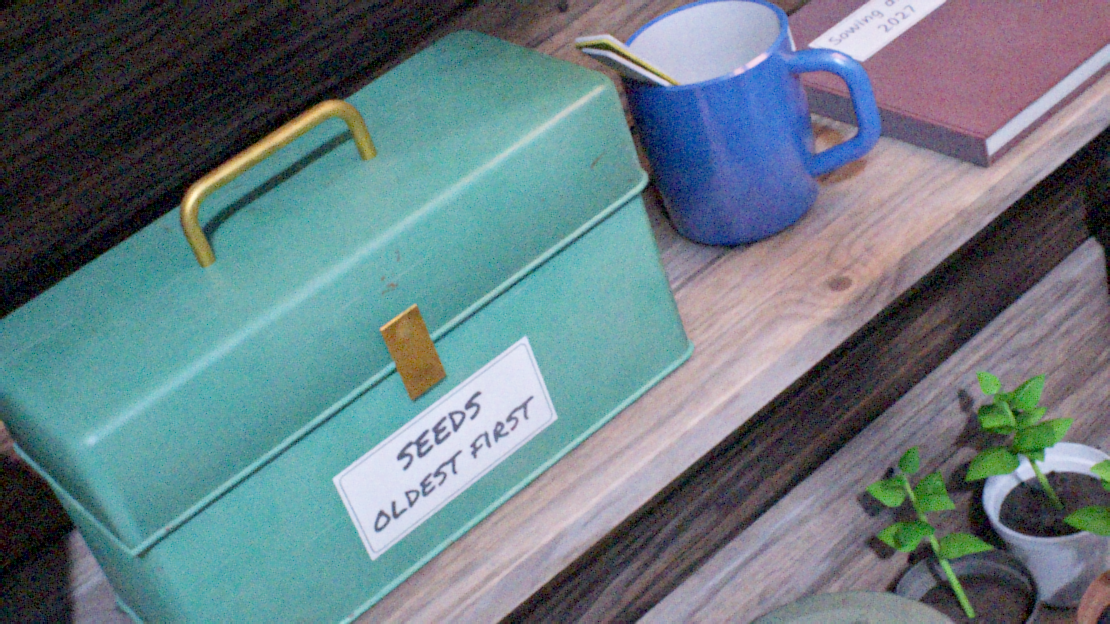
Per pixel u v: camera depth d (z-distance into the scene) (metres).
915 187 0.870
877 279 0.825
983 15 0.944
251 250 0.709
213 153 0.854
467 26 0.920
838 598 1.068
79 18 0.793
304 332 0.680
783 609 1.074
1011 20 0.932
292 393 0.685
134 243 0.741
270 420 0.683
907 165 0.887
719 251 0.876
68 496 0.701
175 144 0.840
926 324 1.225
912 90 0.907
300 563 0.716
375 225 0.697
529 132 0.721
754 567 1.135
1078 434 1.313
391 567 0.745
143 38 0.814
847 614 1.055
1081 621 1.109
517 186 0.721
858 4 0.992
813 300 0.823
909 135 0.897
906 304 1.209
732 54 0.892
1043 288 1.247
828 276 0.834
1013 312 1.236
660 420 0.787
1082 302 1.266
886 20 0.969
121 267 0.729
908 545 1.124
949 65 0.915
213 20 0.833
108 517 0.660
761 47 0.881
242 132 0.860
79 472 0.650
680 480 1.121
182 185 0.857
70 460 0.649
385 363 0.708
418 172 0.720
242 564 0.699
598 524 0.763
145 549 0.672
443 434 0.740
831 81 0.936
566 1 0.954
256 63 0.853
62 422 0.650
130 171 0.830
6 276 0.809
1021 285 1.277
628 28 0.985
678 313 0.805
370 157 0.739
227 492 0.684
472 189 0.708
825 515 1.162
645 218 0.774
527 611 1.082
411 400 0.725
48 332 0.704
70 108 0.803
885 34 0.957
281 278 0.686
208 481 0.674
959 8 0.957
